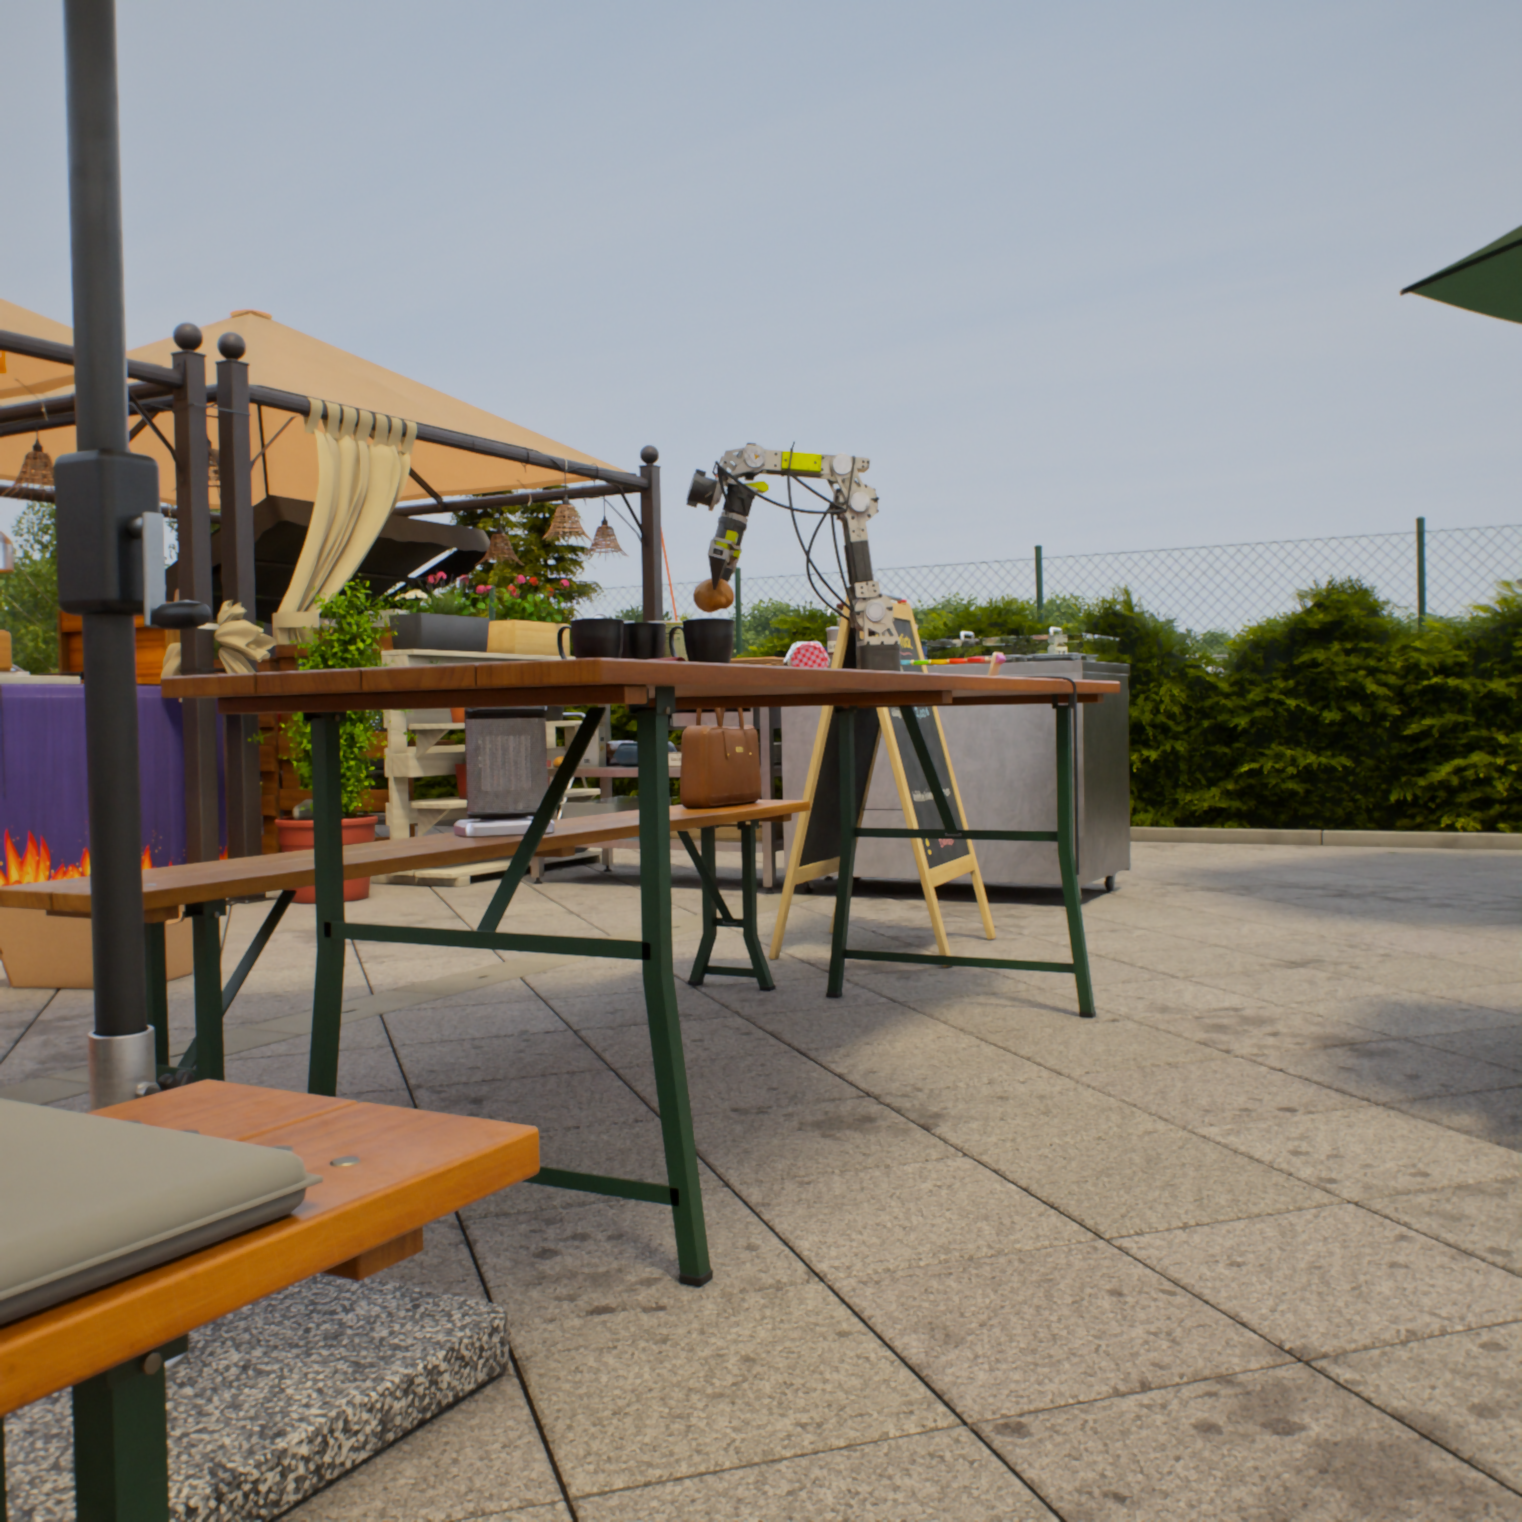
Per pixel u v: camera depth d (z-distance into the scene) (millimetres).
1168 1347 1632
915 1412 1491
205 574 5807
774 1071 2939
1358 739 7765
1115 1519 1287
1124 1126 2501
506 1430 1471
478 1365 1549
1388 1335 1653
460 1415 1504
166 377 5680
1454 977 3806
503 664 1685
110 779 1457
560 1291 1827
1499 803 7460
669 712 1844
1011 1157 2339
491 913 2009
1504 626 7532
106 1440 661
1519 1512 1286
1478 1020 3284
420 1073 2979
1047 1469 1374
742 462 3026
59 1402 1403
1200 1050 3047
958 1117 2578
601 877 6623
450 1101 2755
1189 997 3609
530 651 7105
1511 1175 2205
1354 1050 3019
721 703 2791
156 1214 617
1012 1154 2354
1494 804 7472
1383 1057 2954
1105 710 5507
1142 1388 1540
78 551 1439
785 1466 1389
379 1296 1648
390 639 6938
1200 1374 1566
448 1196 764
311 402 6280
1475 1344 1625
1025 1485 1364
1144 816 8160
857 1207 2115
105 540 1426
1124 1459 1390
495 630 7052
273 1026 3473
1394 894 5501
